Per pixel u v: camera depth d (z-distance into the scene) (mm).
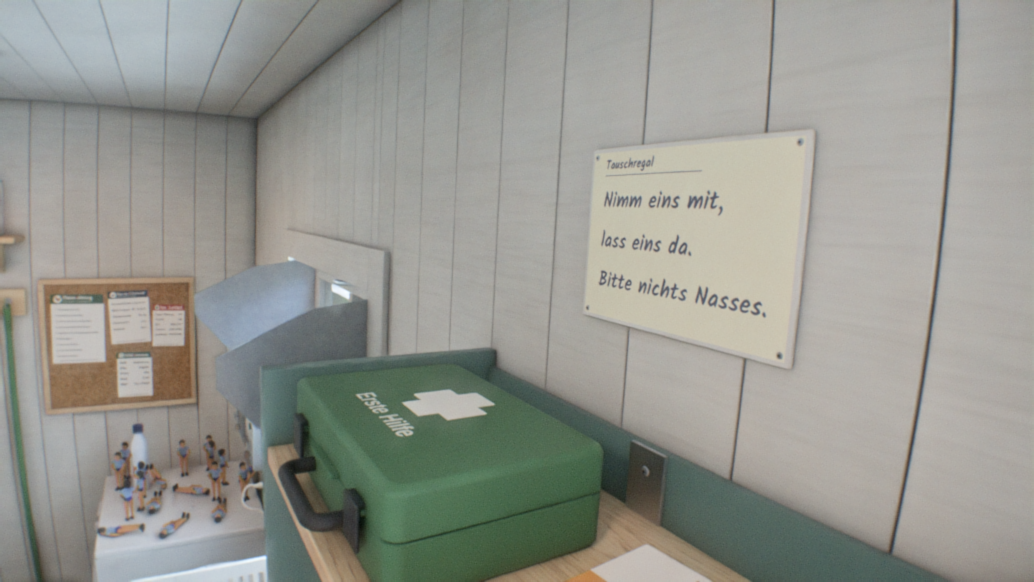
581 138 562
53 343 2063
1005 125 267
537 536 395
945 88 292
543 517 395
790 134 370
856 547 326
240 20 1085
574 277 575
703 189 431
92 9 994
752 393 404
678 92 457
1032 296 260
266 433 572
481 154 733
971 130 282
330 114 1358
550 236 609
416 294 924
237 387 990
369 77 1109
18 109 1913
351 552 402
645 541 439
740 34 405
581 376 568
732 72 412
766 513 381
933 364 302
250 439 1877
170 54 1339
